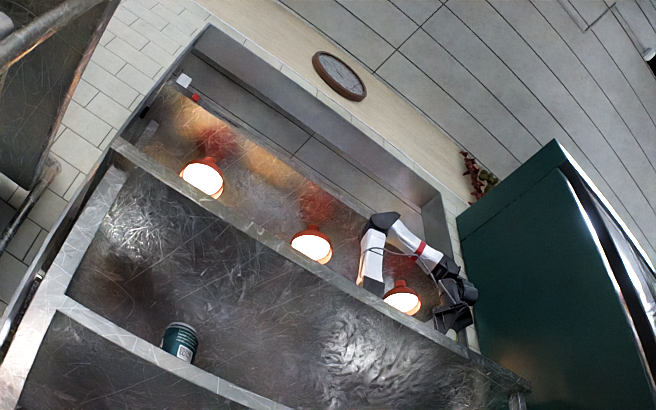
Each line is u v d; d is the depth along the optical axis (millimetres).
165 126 1367
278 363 1193
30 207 777
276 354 1166
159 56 1495
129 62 1367
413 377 1212
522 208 1920
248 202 1535
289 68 2104
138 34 1489
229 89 2939
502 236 1935
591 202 1604
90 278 1032
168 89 1289
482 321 1765
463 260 2085
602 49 2576
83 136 1072
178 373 648
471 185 2810
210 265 971
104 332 605
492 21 2560
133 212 891
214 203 899
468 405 1321
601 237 1485
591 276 1439
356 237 1607
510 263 1812
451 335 1236
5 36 311
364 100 2471
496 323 1698
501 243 1918
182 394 684
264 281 992
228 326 1102
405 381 1227
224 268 974
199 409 714
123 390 703
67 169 982
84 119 1105
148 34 1529
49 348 646
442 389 1254
